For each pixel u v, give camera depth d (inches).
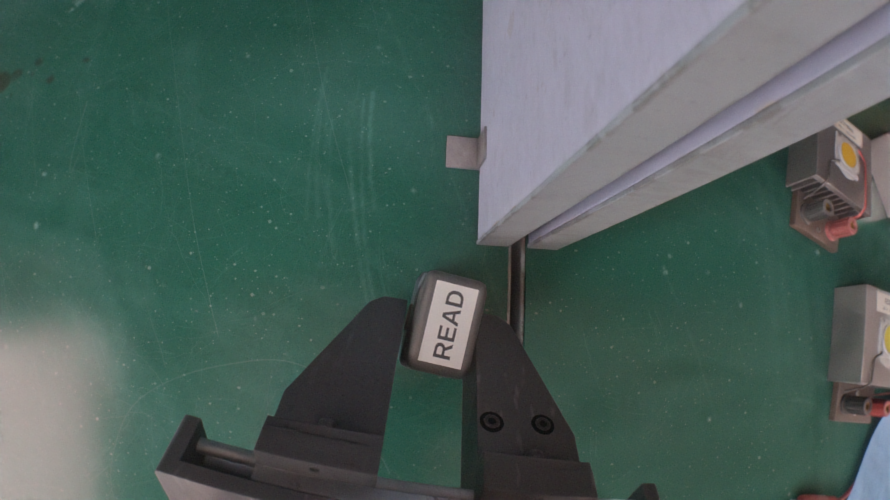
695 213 9.85
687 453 8.81
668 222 9.68
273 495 4.00
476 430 5.34
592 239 9.30
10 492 6.37
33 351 7.07
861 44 2.04
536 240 8.46
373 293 8.43
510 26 7.12
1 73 7.83
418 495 4.42
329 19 9.30
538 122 5.46
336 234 8.52
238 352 7.84
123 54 8.44
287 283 8.21
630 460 8.60
